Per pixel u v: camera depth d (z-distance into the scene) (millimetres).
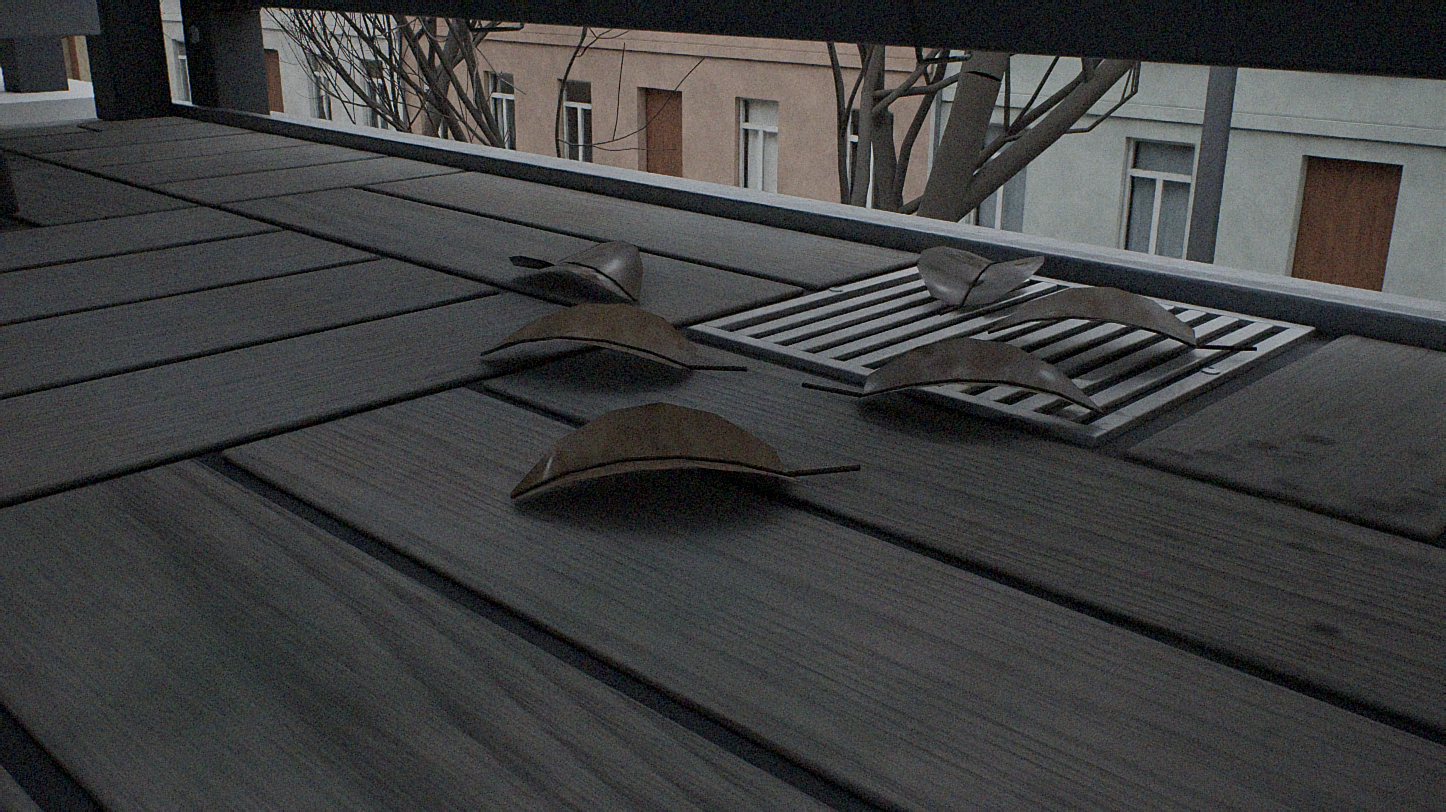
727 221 576
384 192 645
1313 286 494
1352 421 333
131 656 217
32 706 203
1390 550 260
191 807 179
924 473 297
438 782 185
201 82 913
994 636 226
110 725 198
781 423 328
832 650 221
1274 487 291
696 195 599
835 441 316
